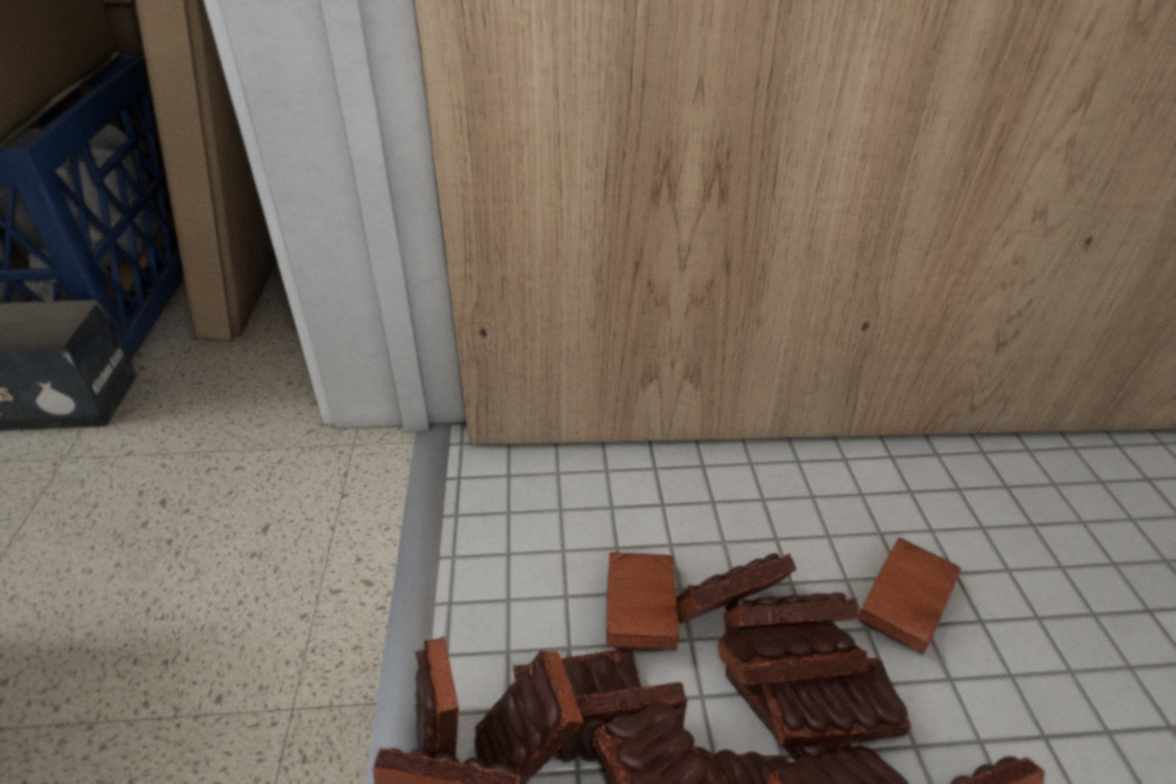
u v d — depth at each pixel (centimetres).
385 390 83.2
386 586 69.9
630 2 55.9
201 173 84.7
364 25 60.0
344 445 84.2
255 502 77.6
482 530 75.0
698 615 66.9
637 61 58.5
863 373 79.1
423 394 82.7
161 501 77.6
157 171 103.3
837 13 57.0
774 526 75.8
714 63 58.9
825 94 60.7
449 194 64.7
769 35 57.8
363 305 76.2
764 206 66.7
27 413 84.0
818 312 74.0
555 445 84.5
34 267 89.9
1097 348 78.3
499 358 75.9
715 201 66.2
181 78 78.3
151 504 77.3
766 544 74.0
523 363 76.4
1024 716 60.8
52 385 82.0
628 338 75.0
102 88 90.4
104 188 90.1
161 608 67.8
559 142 62.3
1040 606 68.8
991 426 84.7
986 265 71.5
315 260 72.7
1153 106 62.5
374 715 60.4
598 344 75.4
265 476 80.4
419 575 70.5
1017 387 81.3
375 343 79.2
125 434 85.2
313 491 78.8
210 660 64.0
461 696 61.7
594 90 59.8
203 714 60.4
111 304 90.2
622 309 72.9
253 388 91.6
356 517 76.2
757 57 58.7
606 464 82.2
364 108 63.0
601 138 62.2
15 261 102.2
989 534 75.2
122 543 73.4
